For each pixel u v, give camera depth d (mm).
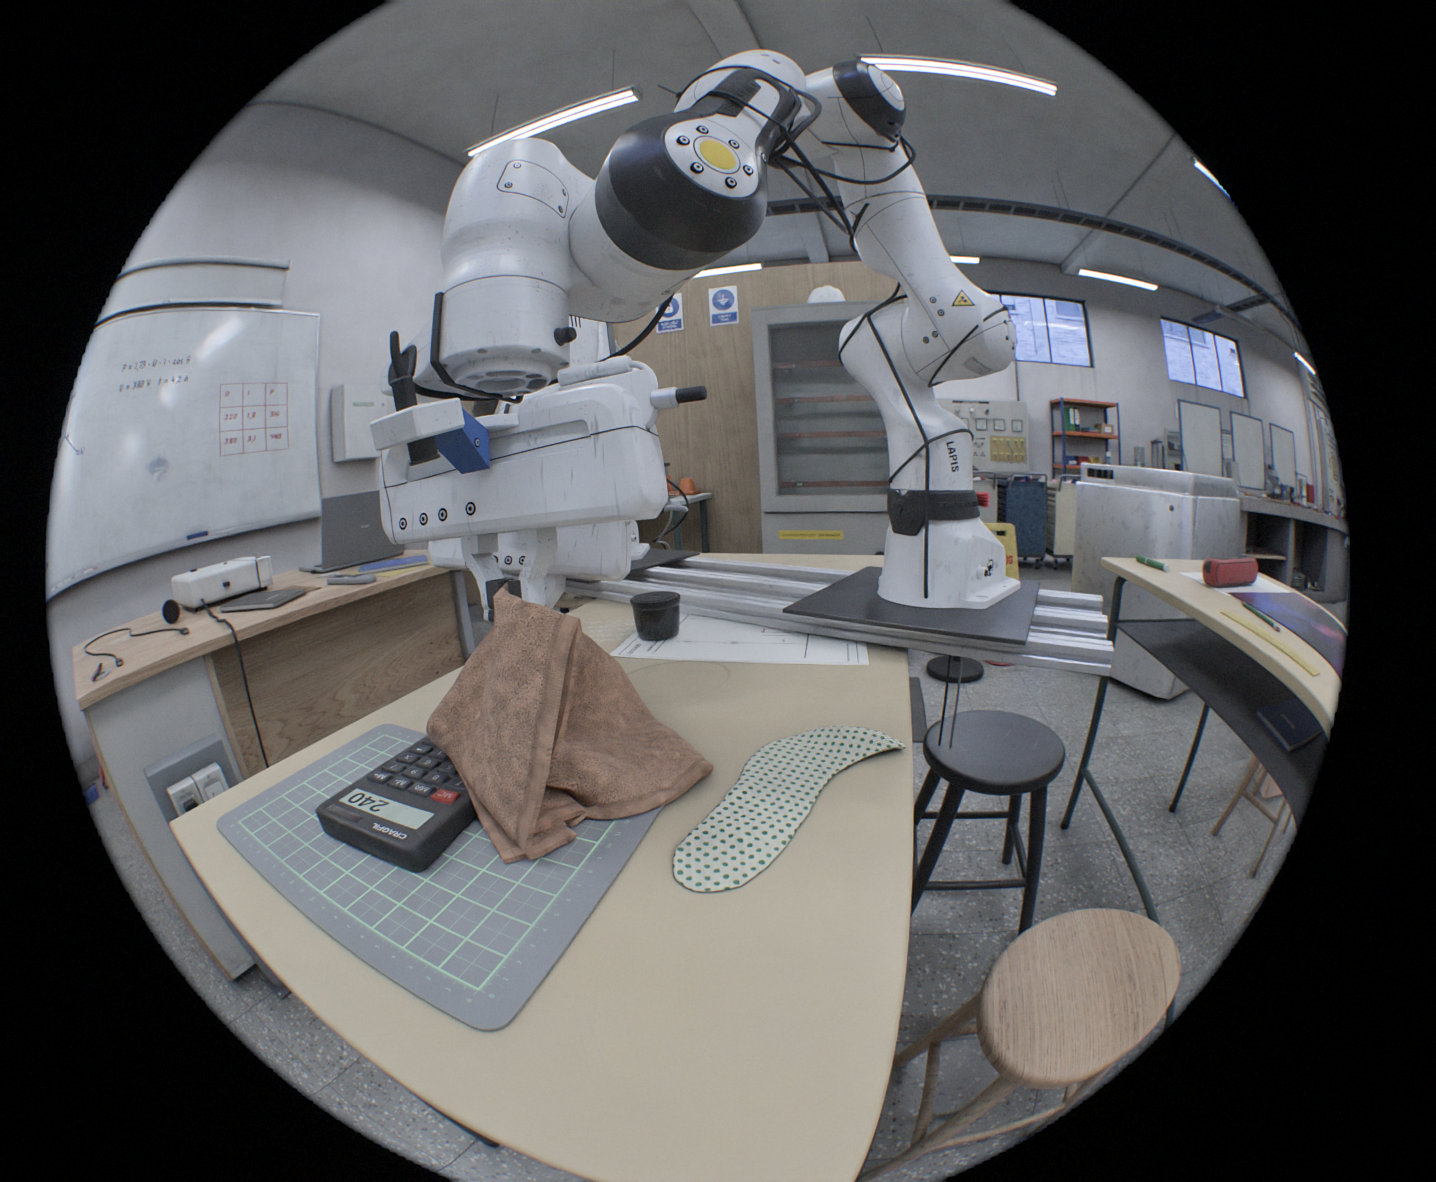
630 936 219
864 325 622
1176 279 4125
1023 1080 230
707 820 311
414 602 1444
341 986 152
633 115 2957
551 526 285
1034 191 3476
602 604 865
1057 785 1313
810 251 5782
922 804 1046
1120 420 5408
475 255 258
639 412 273
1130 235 2980
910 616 586
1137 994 253
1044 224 4148
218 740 655
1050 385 5678
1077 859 981
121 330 953
